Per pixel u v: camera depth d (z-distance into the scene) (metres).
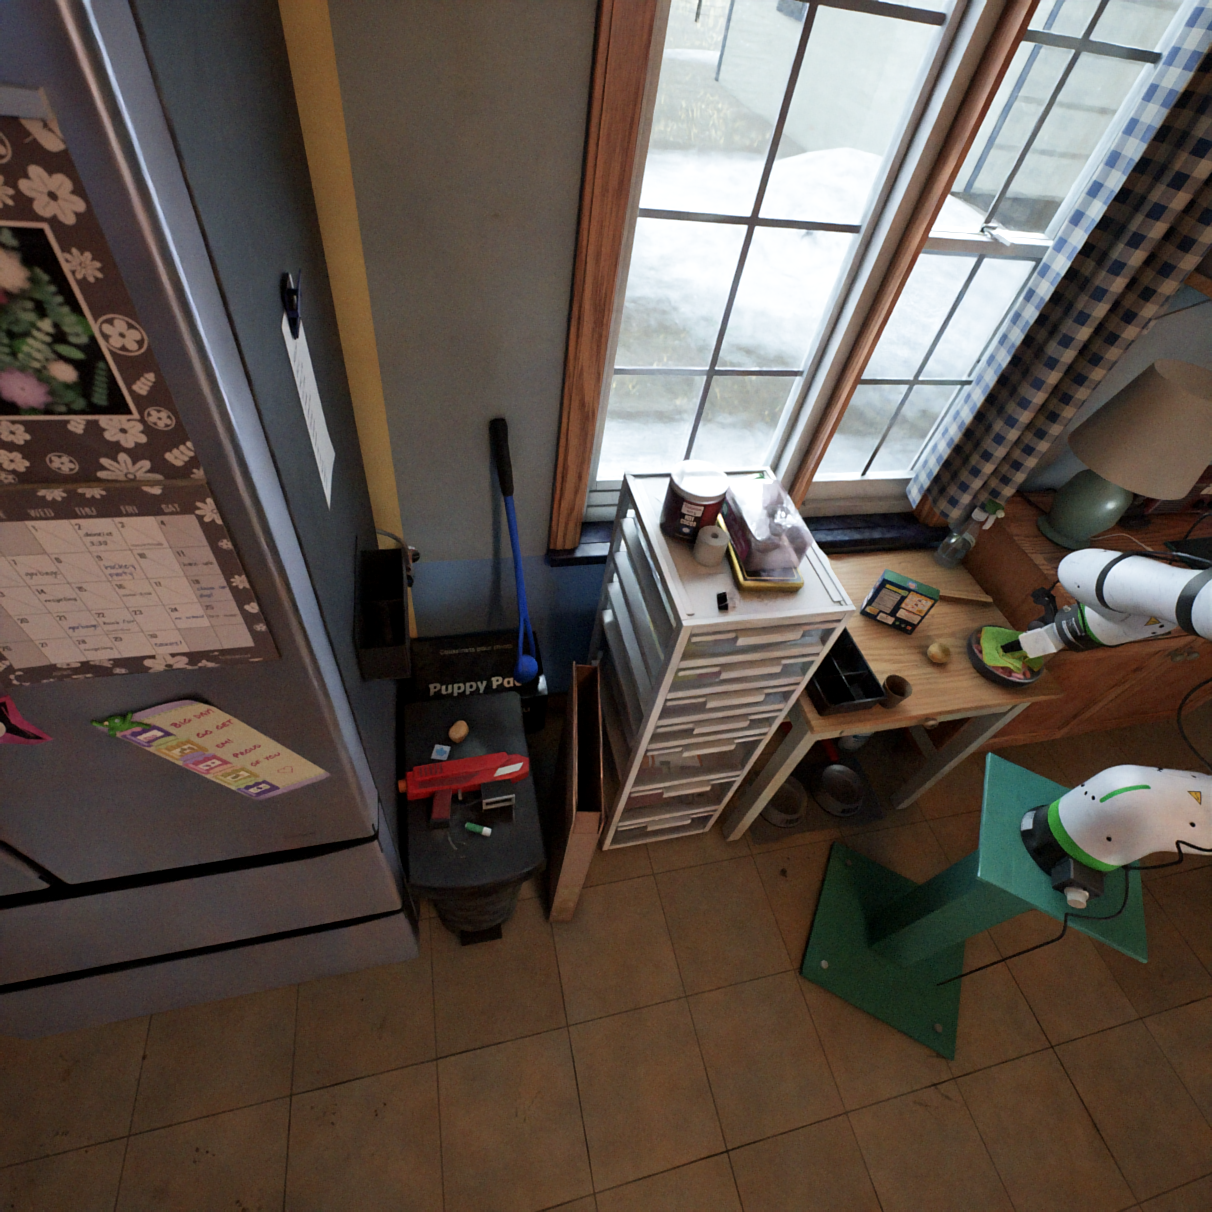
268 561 0.497
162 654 0.538
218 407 0.398
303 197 0.765
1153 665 1.827
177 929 1.028
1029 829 1.203
